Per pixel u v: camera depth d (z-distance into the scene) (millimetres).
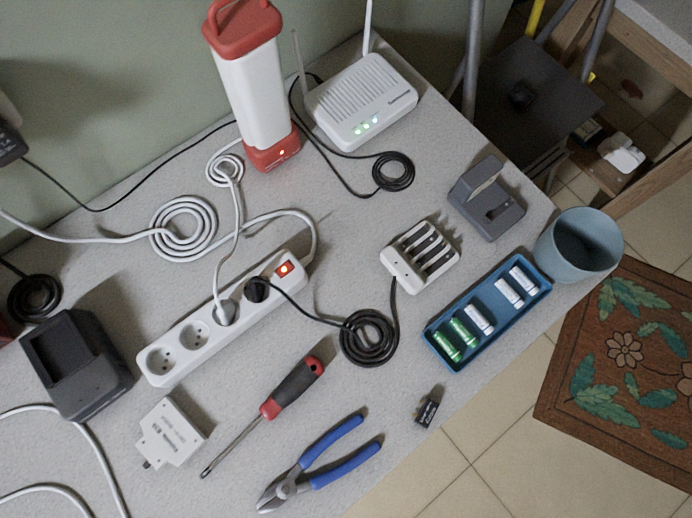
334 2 718
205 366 619
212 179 709
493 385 1433
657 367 1451
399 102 727
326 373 617
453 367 618
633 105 1787
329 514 561
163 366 595
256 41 480
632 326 1493
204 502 565
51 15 463
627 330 1488
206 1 567
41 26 465
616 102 1791
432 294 654
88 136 610
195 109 702
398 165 723
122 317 640
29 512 559
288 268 619
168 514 560
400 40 931
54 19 468
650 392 1424
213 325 595
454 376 617
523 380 1439
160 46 574
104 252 671
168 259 663
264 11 483
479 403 1415
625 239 1600
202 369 617
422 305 649
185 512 561
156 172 716
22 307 643
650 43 1001
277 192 706
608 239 629
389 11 830
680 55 922
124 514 555
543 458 1365
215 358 622
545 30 1016
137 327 635
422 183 713
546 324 641
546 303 651
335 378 615
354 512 1314
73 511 560
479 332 634
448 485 1339
